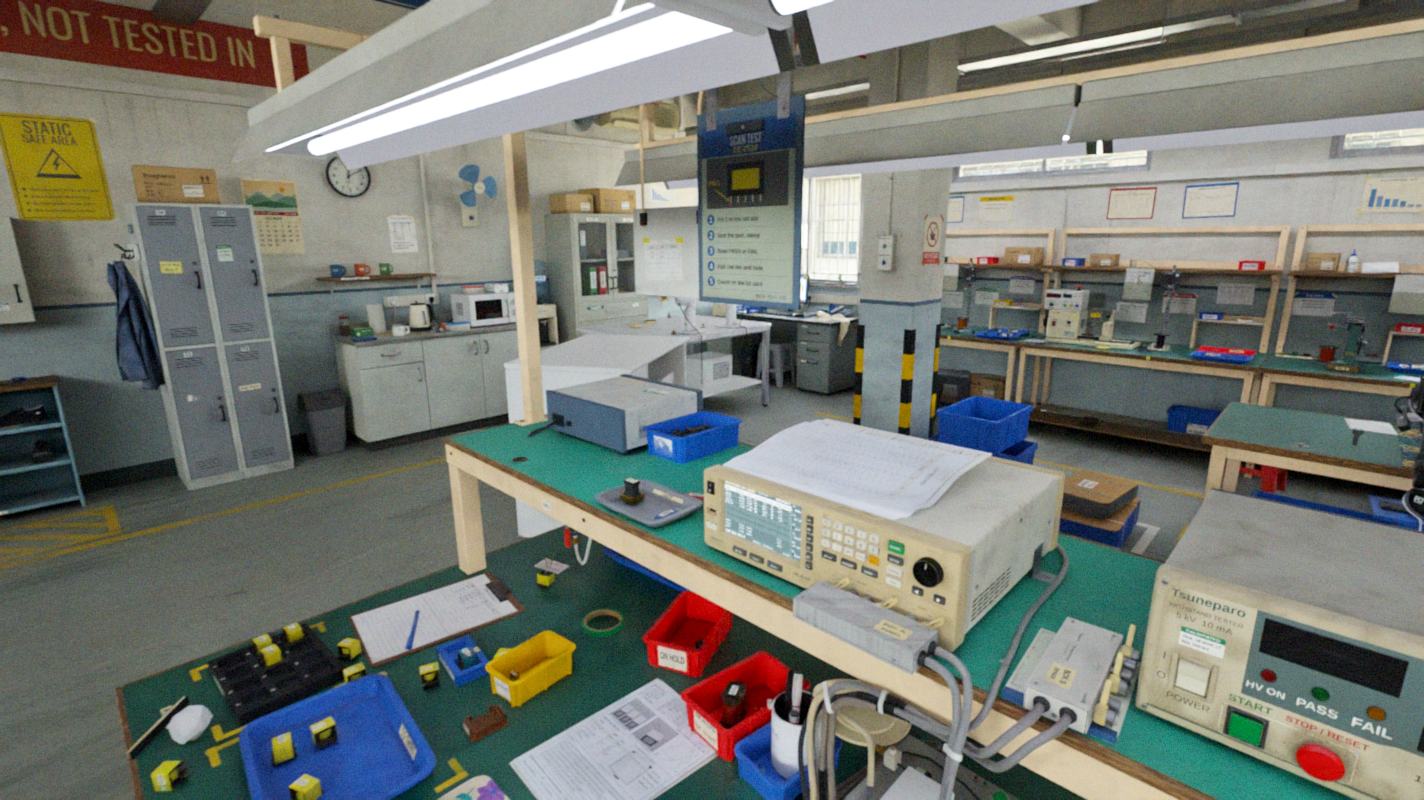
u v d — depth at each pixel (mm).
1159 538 3475
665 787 1009
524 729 1131
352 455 4901
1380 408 4326
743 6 482
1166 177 4888
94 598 2962
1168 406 5158
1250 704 593
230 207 4150
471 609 1489
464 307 5479
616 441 1458
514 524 3699
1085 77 1091
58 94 3855
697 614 1445
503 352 5577
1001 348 5306
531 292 1670
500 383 5602
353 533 3600
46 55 3794
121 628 2732
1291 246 4498
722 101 7650
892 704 763
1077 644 723
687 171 1676
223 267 4172
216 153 4417
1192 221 4855
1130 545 3399
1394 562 644
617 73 707
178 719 1096
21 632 2708
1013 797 928
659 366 3824
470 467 1528
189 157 4321
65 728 2173
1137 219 5093
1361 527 721
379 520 3764
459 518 1626
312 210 4868
